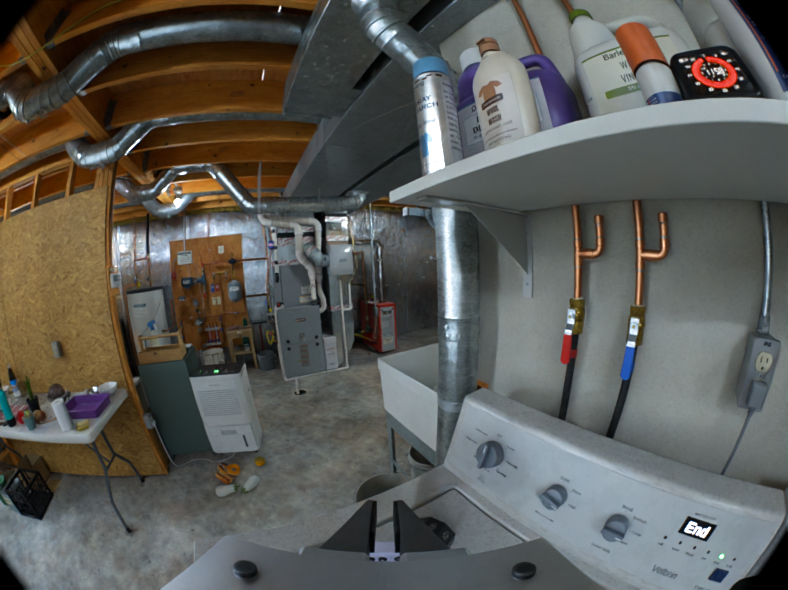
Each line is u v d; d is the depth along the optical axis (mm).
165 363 1377
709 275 189
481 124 270
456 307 575
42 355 681
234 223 3393
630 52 88
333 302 3336
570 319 388
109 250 999
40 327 677
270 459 1623
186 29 420
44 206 612
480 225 625
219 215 3265
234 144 1752
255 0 409
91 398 798
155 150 1401
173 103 884
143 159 1340
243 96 1087
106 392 888
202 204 2927
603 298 377
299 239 3028
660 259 252
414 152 1582
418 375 1532
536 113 214
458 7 403
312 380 3075
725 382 154
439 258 590
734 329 147
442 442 646
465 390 601
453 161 337
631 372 305
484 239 621
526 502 321
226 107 1055
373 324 3996
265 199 2094
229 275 3429
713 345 184
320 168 1769
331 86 833
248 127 1464
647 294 298
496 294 611
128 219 2498
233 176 1931
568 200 341
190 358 1601
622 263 335
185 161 1567
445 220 557
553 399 482
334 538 71
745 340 125
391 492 441
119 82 465
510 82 211
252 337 3362
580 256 382
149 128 918
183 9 386
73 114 408
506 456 388
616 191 249
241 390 1579
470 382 602
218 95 1012
